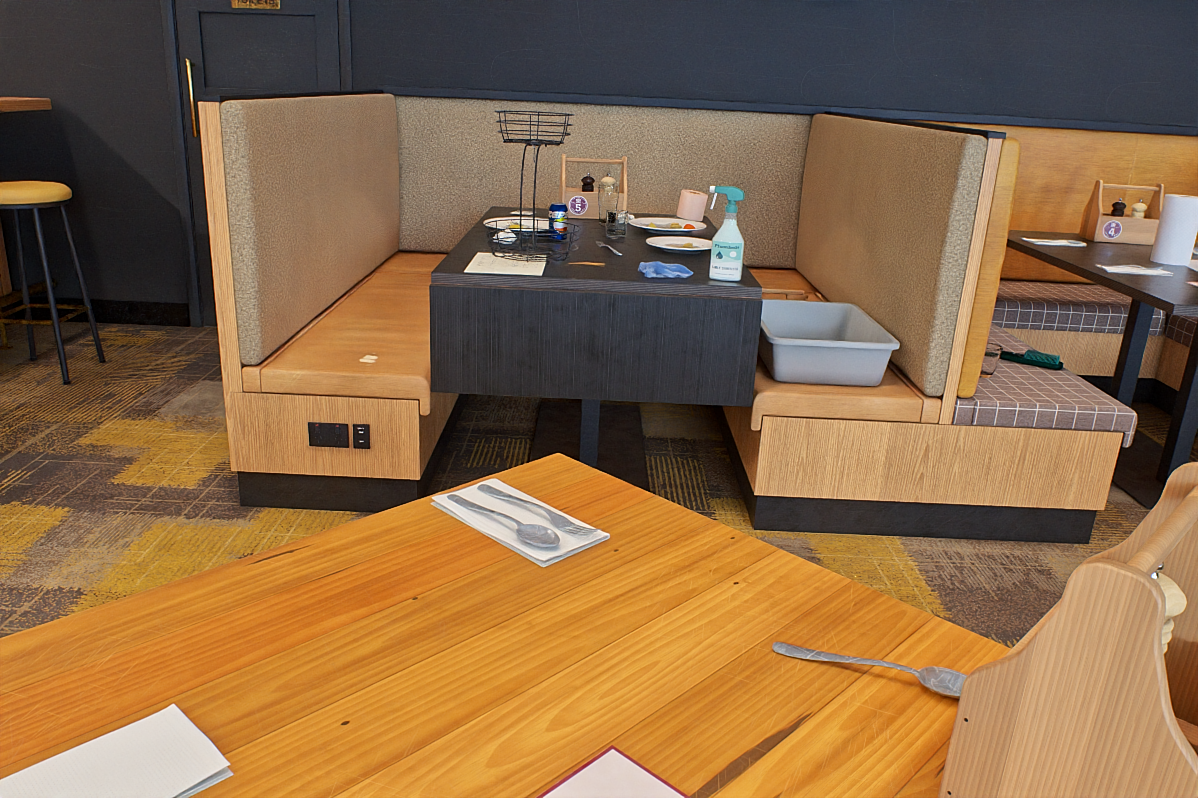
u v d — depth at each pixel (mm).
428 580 952
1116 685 562
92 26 4114
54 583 2269
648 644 860
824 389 2621
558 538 1023
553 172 4195
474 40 4117
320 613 884
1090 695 575
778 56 4122
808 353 2606
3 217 4406
